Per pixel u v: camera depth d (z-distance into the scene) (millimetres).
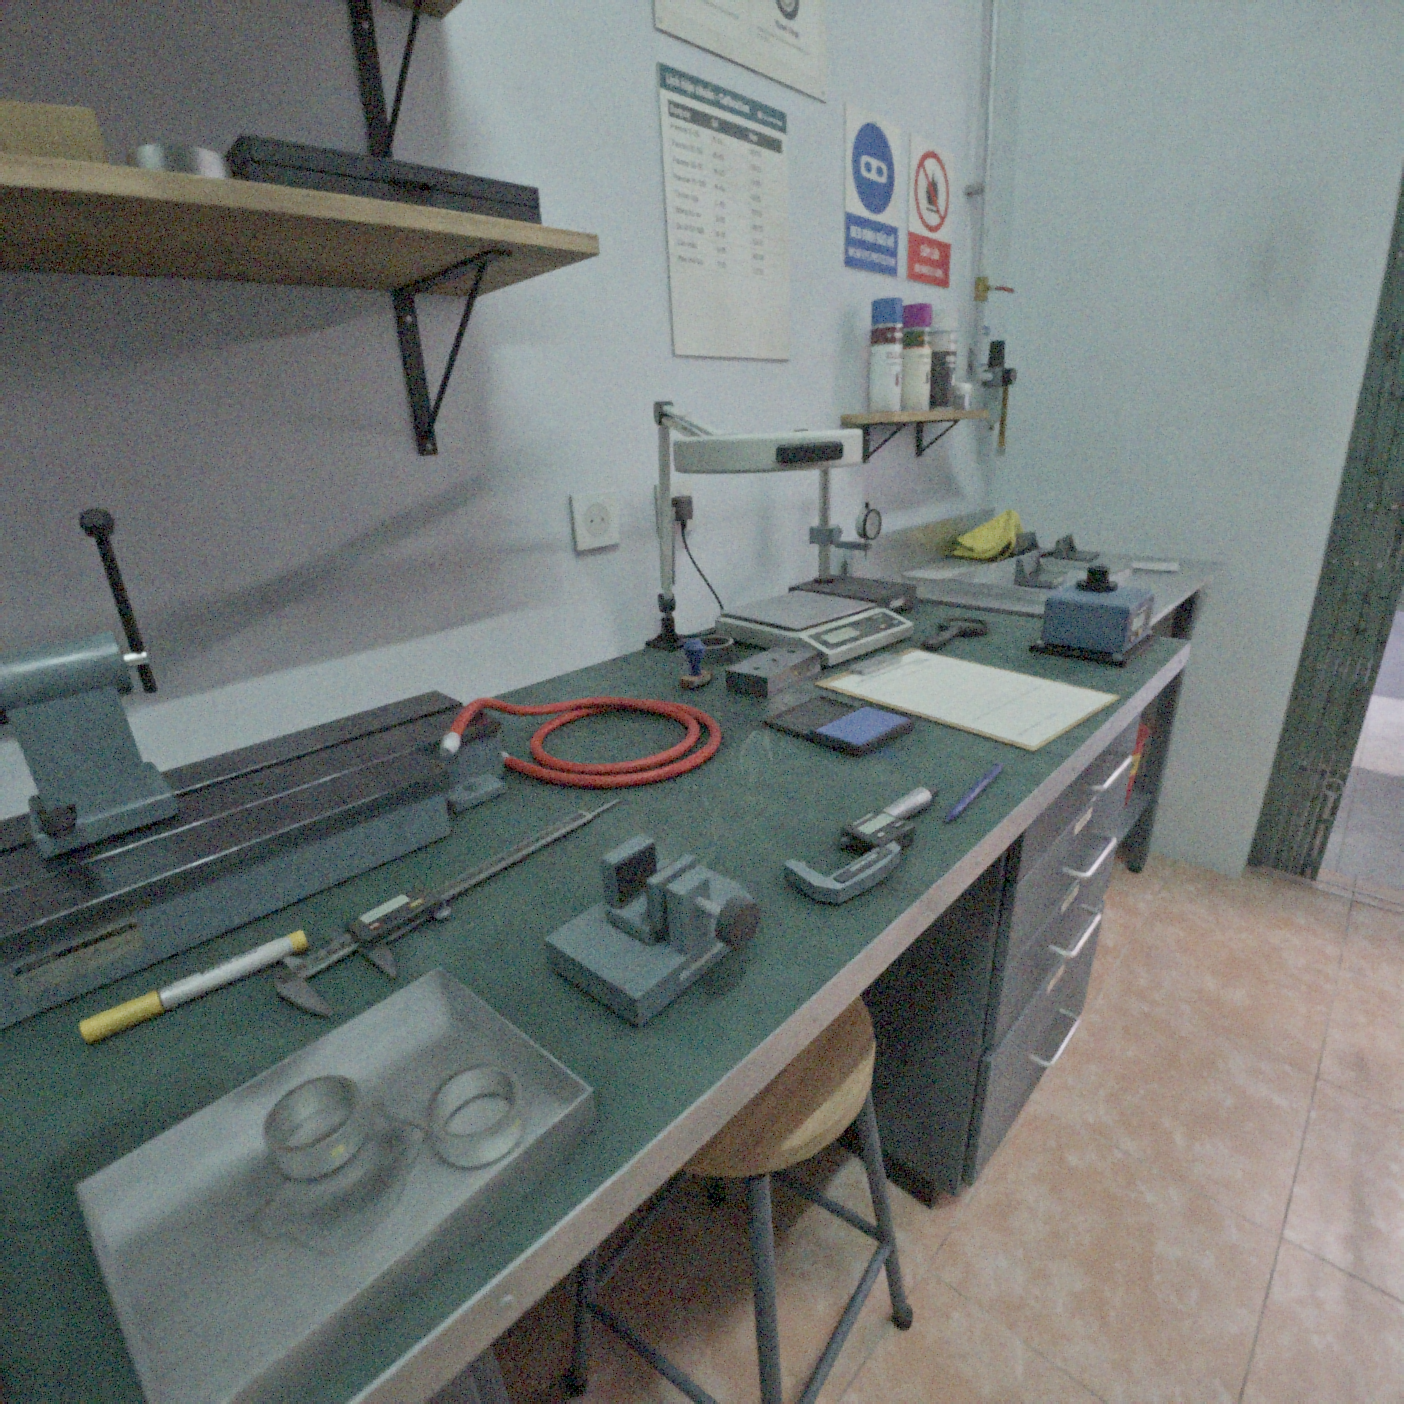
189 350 705
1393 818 2126
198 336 707
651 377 1126
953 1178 1068
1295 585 1638
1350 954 1606
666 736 860
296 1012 462
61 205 459
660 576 1178
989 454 2018
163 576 733
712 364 1210
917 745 801
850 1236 1111
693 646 993
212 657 782
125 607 556
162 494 716
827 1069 686
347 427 829
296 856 566
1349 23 1288
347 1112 387
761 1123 635
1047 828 909
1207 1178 1151
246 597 794
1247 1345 923
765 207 1208
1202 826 1936
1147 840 1911
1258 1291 985
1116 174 1642
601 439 1086
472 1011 441
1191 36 1464
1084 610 1034
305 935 537
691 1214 1158
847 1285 1043
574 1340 892
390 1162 358
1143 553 1850
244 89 682
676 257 1101
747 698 967
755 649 1176
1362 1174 1128
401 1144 367
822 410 1445
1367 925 1693
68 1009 469
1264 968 1589
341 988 482
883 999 1064
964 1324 983
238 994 479
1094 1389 896
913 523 1798
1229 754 1839
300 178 559
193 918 521
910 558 1730
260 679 823
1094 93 1620
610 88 962
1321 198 1404
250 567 790
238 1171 354
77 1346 279
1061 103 1672
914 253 1547
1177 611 1704
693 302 1145
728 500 1310
